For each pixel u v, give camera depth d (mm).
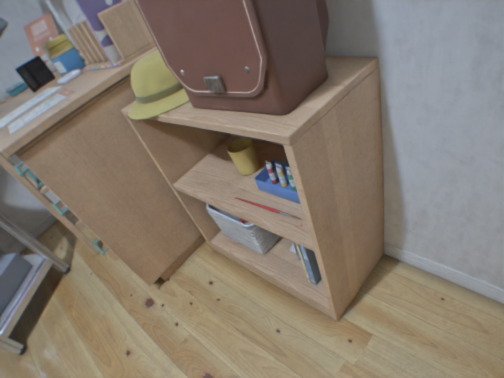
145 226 1040
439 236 791
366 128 605
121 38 763
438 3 414
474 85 469
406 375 758
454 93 502
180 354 984
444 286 879
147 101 665
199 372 926
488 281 782
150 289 1209
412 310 864
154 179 999
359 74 514
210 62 463
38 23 1256
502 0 362
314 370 837
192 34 437
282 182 790
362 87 537
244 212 786
